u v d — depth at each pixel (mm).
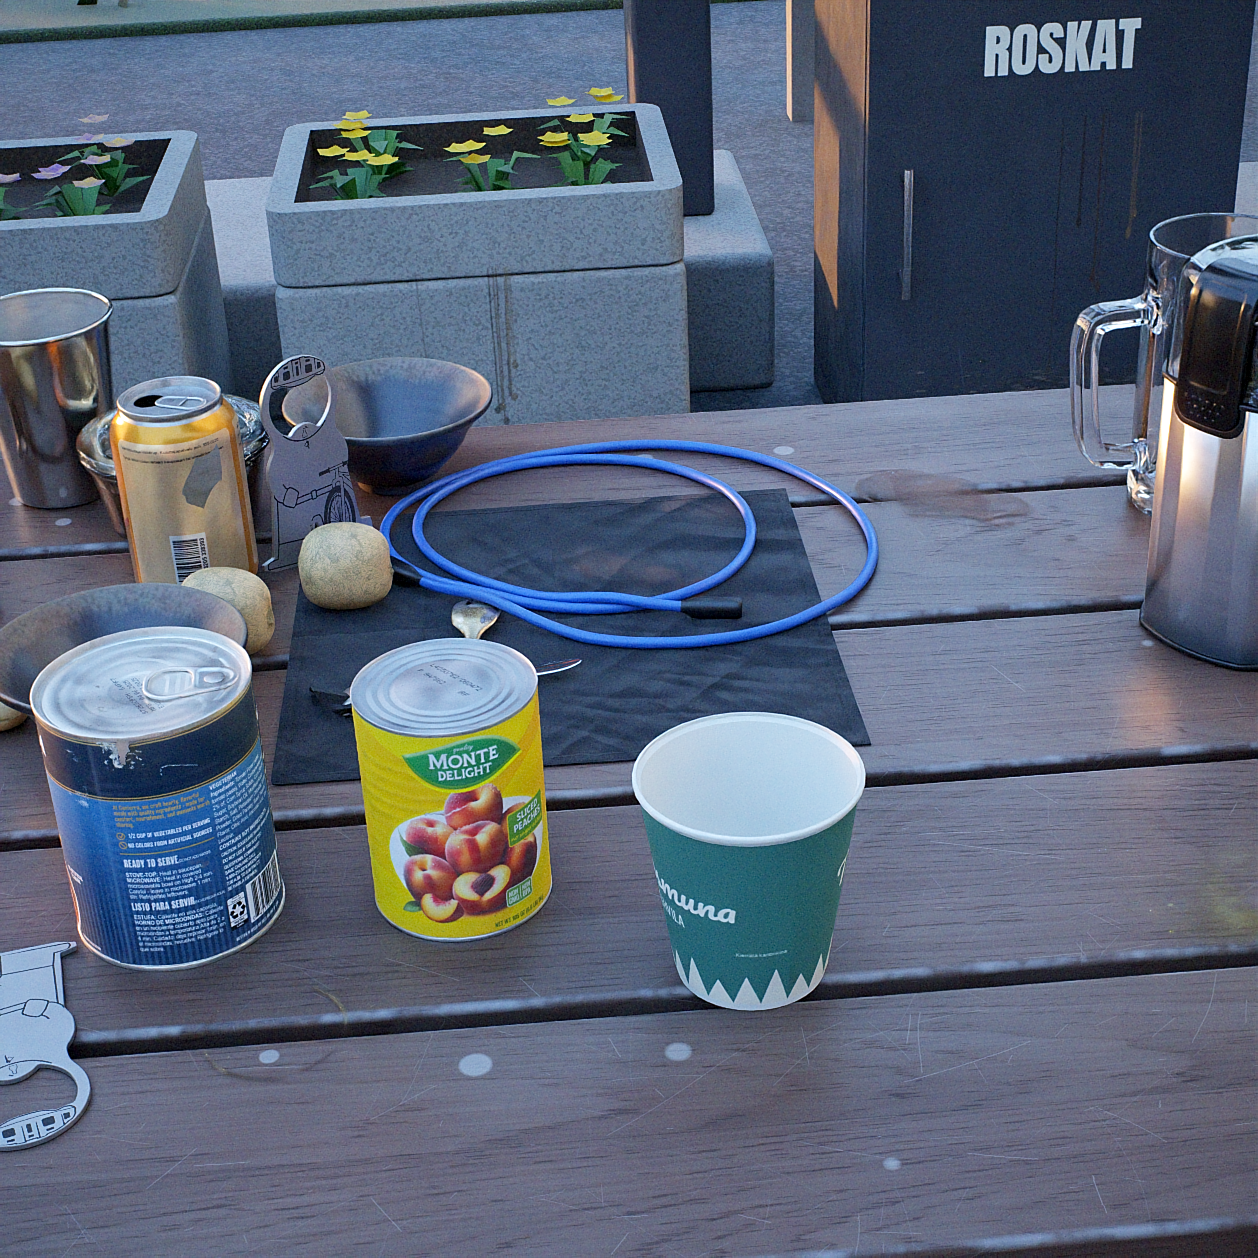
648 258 2633
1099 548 1148
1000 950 846
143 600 1036
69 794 824
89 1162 760
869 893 883
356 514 1180
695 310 3127
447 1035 813
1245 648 1023
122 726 814
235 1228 728
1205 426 986
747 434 1300
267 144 4474
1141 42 2566
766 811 850
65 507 1244
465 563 1160
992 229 2668
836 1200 729
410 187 2820
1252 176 4013
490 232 2601
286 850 927
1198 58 2581
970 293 2708
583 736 998
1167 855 898
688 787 839
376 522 1209
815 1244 711
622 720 1009
